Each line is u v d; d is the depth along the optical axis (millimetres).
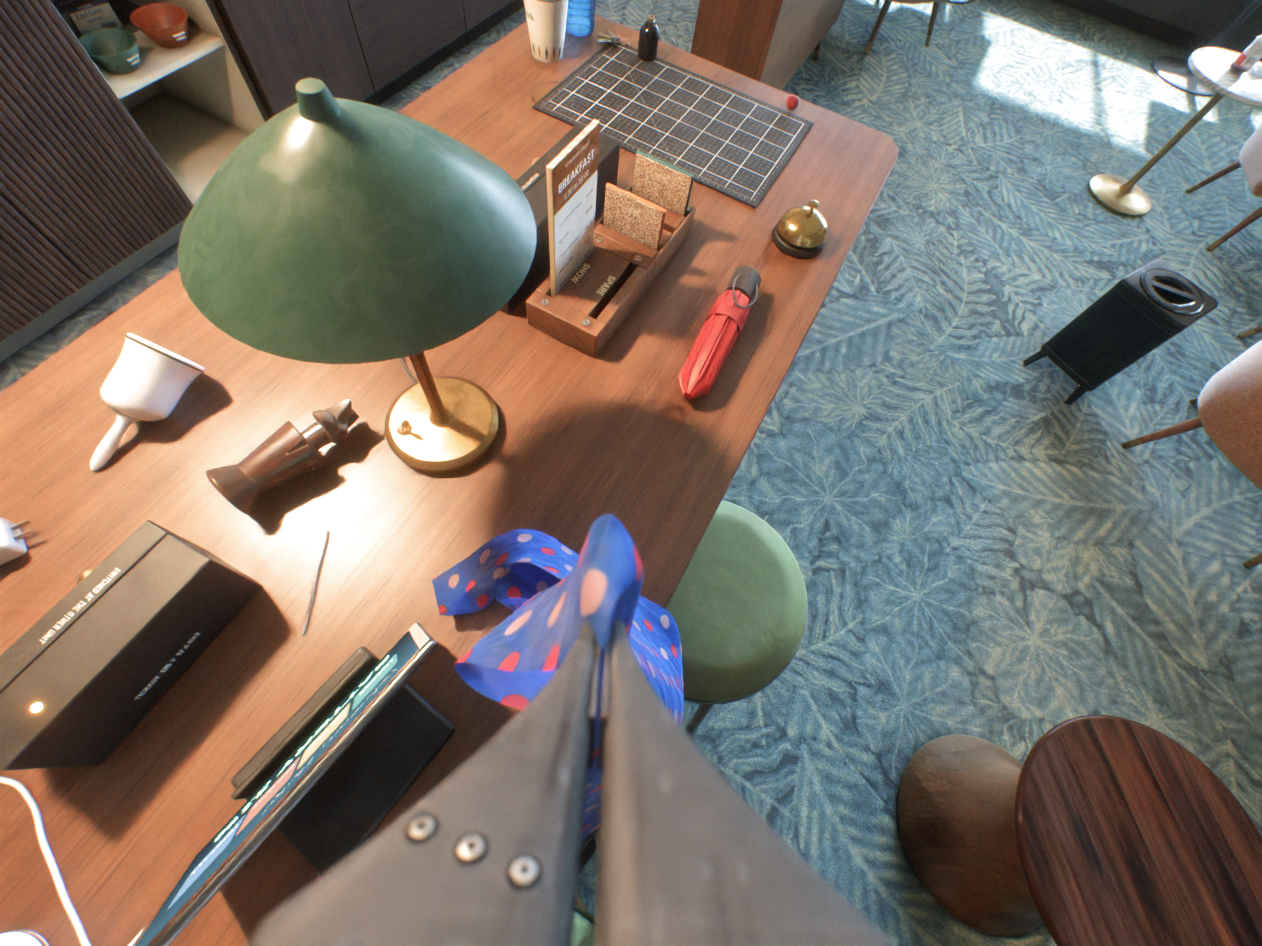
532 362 717
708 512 647
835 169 978
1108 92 3086
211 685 512
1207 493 1879
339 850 457
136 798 468
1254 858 951
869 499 1724
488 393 671
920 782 1321
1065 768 985
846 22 3125
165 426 622
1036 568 1677
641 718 101
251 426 634
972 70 3031
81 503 574
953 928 1241
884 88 2845
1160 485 1873
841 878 1261
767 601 851
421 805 80
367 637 545
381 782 482
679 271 821
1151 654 1591
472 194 378
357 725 349
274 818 323
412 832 74
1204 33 3328
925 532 1692
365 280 340
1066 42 3311
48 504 570
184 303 700
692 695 802
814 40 2519
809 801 1325
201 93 1950
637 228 763
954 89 2918
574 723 98
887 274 2204
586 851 1065
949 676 1499
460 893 67
